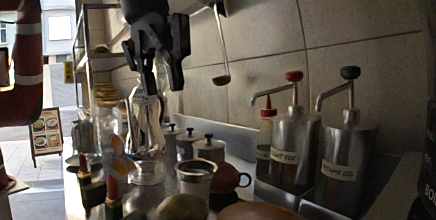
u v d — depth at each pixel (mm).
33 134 3229
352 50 249
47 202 2051
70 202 465
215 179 407
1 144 4706
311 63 356
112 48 2246
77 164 716
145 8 306
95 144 944
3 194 743
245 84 584
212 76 746
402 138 137
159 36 310
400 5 127
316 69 344
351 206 163
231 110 653
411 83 124
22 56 692
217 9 620
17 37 685
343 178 183
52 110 3411
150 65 359
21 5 617
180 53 279
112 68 2184
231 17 611
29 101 748
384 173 158
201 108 829
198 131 825
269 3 455
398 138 146
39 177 2741
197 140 611
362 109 232
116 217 373
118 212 376
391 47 160
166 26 312
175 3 793
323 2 300
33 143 3189
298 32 382
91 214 409
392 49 159
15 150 4164
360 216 142
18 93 741
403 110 140
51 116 3382
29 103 750
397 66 151
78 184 563
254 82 546
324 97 187
